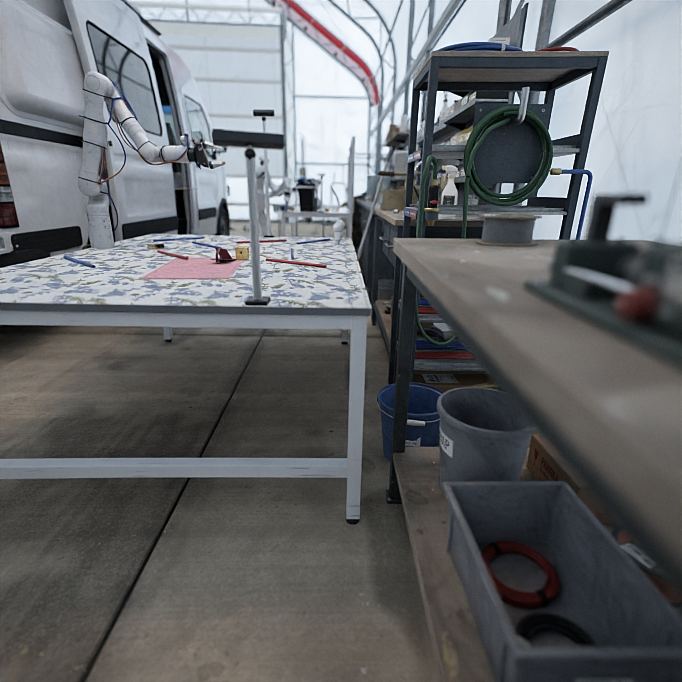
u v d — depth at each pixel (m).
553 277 0.572
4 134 2.427
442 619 0.887
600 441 0.276
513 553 1.044
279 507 1.462
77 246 3.076
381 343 3.039
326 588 1.174
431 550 1.050
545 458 1.257
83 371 2.501
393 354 2.283
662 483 0.226
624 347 0.388
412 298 1.258
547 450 1.254
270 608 1.118
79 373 2.474
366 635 1.057
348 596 1.153
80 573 1.217
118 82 3.748
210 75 12.377
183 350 2.843
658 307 0.391
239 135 1.024
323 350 2.886
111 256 1.880
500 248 1.052
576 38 2.328
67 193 2.967
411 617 1.102
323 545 1.312
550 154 1.539
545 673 0.690
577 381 0.316
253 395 2.242
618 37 1.989
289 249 2.227
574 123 2.316
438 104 5.382
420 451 1.441
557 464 1.194
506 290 0.604
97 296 1.209
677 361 0.344
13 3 2.468
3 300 1.147
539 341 0.399
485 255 0.933
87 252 1.970
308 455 1.746
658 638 0.754
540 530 1.066
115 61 3.733
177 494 1.521
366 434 1.903
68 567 1.235
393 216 2.246
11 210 2.460
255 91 12.514
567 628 0.875
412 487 1.267
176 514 1.427
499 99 2.255
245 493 1.526
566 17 2.433
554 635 0.861
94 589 1.170
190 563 1.246
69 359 2.668
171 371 2.518
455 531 0.983
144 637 1.050
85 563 1.248
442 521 1.141
